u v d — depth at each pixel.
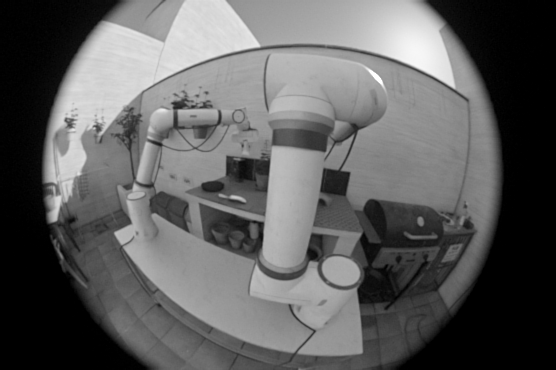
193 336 0.442
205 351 0.357
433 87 0.585
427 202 0.814
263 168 1.064
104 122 1.032
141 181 0.540
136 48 1.078
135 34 0.881
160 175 1.737
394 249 0.523
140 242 0.436
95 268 0.449
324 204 0.853
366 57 0.770
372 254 0.622
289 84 0.179
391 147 0.878
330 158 1.051
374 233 0.653
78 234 0.576
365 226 0.734
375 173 0.960
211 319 0.241
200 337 0.454
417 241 0.483
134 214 0.429
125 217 1.442
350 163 1.011
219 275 0.415
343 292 0.203
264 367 0.316
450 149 0.635
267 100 0.207
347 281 0.221
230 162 1.301
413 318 0.375
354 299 0.316
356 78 0.155
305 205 0.214
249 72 1.088
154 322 0.406
